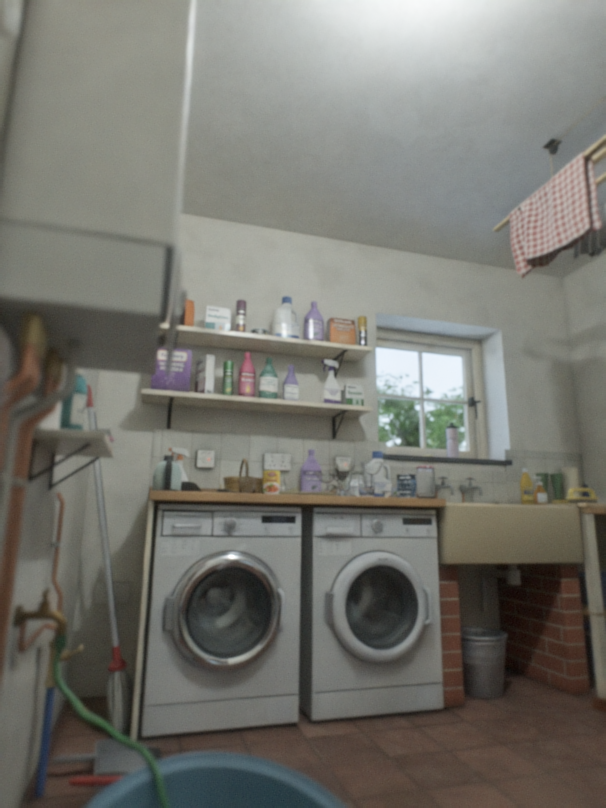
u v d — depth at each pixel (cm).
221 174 265.1
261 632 207.5
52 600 177.6
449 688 232.6
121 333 98.6
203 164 257.9
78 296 86.2
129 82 96.9
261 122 230.2
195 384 271.6
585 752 186.7
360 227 311.0
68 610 220.7
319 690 211.5
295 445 289.1
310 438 292.4
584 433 342.5
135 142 94.7
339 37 189.3
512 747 190.0
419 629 223.6
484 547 244.1
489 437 349.7
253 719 202.6
